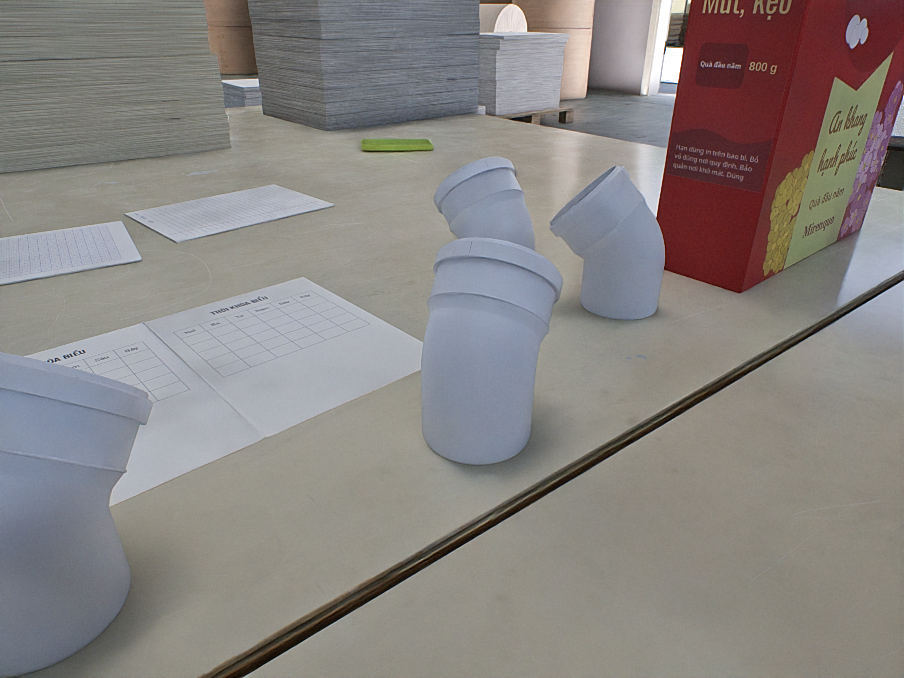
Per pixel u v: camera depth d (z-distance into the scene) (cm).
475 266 38.4
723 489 38.4
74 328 57.4
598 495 37.9
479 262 38.4
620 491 38.2
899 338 56.1
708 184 63.8
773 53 55.6
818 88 59.6
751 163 59.9
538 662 28.2
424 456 41.1
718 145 61.8
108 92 115.5
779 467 40.2
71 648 28.2
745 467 40.2
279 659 28.3
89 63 112.4
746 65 57.6
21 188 101.9
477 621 30.0
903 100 174.0
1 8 103.3
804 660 28.3
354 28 145.3
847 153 70.9
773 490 38.3
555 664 28.1
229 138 130.8
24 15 105.2
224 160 121.2
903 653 28.6
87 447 26.9
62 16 107.9
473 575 32.5
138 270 70.2
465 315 37.8
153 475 39.3
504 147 133.5
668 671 27.8
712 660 28.3
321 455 41.2
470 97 174.6
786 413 45.6
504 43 562.7
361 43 148.2
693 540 34.7
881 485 38.7
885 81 70.8
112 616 29.8
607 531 35.3
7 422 25.2
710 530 35.3
